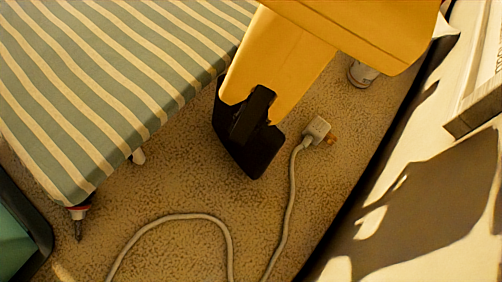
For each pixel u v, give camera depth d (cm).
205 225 33.1
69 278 27.9
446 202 18.3
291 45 14.6
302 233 34.5
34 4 28.5
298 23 8.7
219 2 32.5
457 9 58.6
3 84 23.9
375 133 42.3
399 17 7.7
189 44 29.2
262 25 14.5
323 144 40.0
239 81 18.1
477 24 29.8
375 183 36.2
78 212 28.6
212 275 30.9
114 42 27.9
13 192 29.7
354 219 33.8
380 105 44.8
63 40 27.0
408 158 31.3
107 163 23.1
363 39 8.2
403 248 19.4
